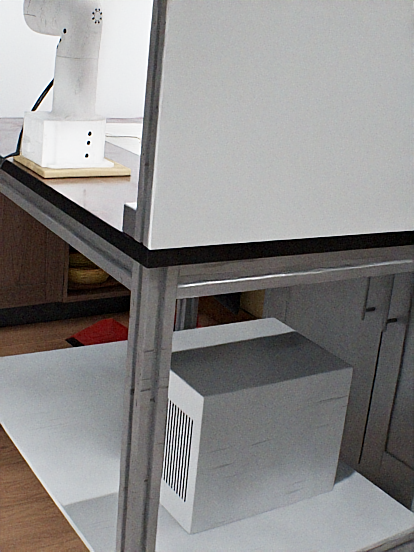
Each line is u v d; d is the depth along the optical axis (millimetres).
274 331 1755
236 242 1108
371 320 1918
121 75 2119
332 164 1167
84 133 1406
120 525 1199
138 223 1057
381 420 1910
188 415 1469
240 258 1128
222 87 1028
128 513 1171
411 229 1301
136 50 2122
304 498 1650
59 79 1403
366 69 1154
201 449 1452
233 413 1470
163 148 1005
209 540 1488
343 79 1135
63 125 1380
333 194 1183
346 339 2008
